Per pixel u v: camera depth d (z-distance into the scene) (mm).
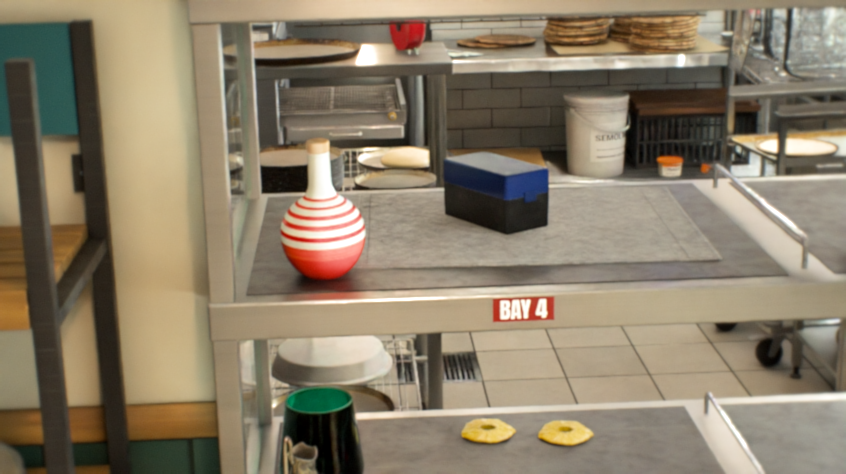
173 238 1784
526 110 7025
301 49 3738
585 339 5228
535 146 7082
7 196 1757
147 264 1792
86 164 1718
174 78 1727
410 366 4991
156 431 1846
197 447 1864
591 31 6521
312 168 1668
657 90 6861
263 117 5394
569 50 6416
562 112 7039
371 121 5500
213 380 1841
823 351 4551
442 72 3488
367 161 4177
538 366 4965
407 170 3860
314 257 1665
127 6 1699
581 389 4745
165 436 1848
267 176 3701
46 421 1452
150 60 1719
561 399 4662
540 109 7028
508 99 7004
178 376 1837
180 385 1841
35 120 1367
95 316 1807
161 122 1742
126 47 1713
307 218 1662
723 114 6555
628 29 6633
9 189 1754
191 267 1796
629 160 6756
